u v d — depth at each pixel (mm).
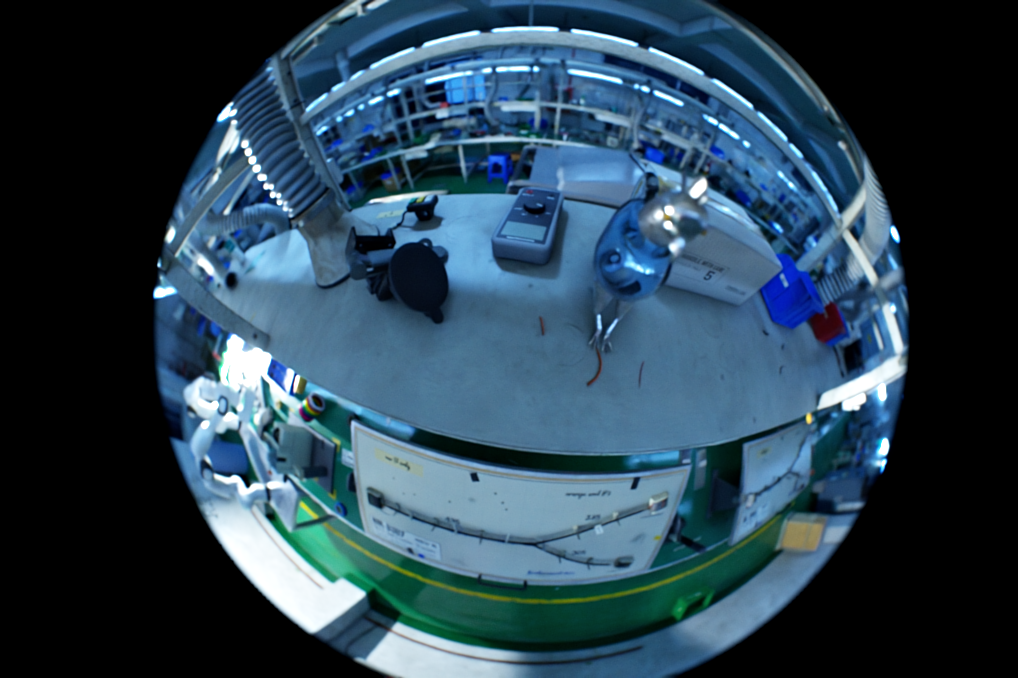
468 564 337
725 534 367
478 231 319
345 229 241
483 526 374
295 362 201
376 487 383
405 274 192
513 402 207
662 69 92
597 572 327
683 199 79
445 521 373
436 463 409
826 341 245
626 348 237
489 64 1103
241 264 350
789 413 180
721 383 216
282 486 419
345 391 195
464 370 219
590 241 317
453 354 226
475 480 402
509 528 374
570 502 391
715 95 88
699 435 187
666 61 77
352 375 205
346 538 721
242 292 270
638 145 2030
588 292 270
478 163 2909
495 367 222
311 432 528
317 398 592
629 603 574
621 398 210
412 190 2805
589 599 661
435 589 654
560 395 211
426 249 221
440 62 2032
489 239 310
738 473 512
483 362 224
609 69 1025
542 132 2254
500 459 599
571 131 2416
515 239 262
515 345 234
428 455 413
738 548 605
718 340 246
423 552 339
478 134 2162
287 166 90
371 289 228
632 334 245
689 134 3001
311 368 201
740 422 188
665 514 368
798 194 1173
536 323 247
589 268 289
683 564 714
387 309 249
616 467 588
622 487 396
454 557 342
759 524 250
